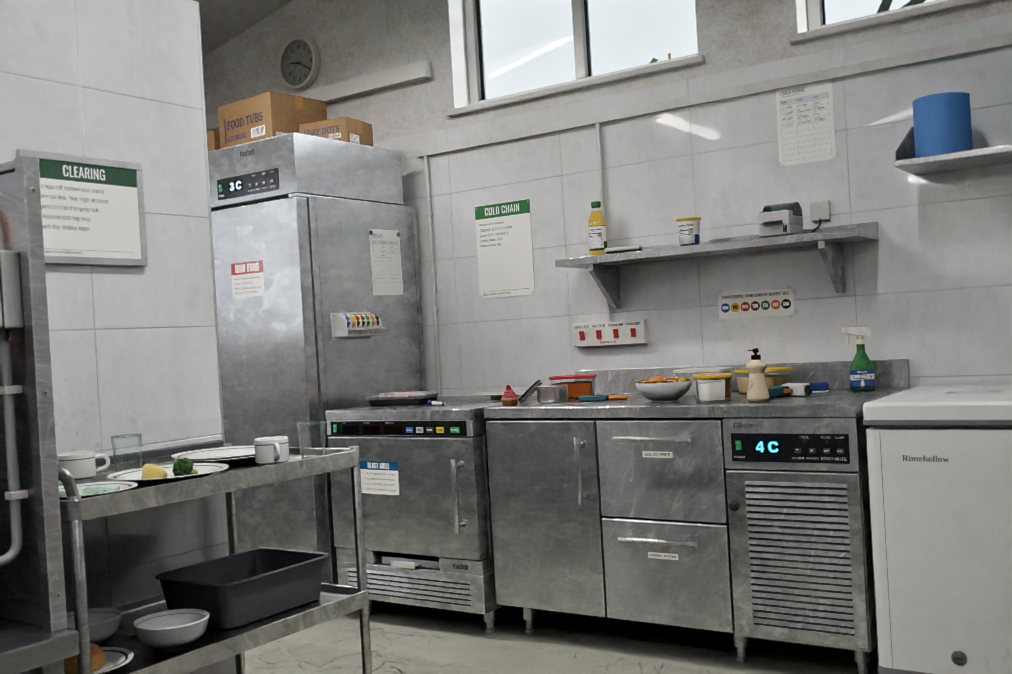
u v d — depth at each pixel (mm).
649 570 3466
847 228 3722
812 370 3809
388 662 3638
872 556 3137
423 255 4858
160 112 2738
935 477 2865
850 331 3569
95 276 2555
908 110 3601
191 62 2830
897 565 2933
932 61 3550
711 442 3321
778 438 3190
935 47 3521
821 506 3124
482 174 4646
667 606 3433
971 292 3508
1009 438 2755
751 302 3951
